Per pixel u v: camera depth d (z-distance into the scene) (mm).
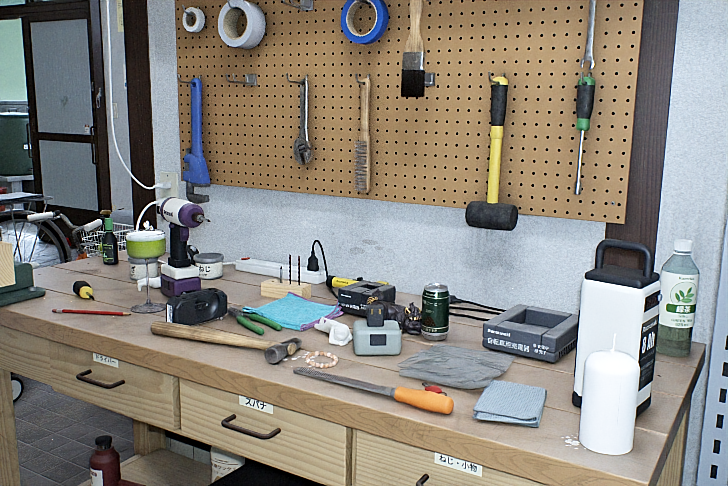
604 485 904
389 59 1631
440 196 1620
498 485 1016
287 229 1894
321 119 1755
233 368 1227
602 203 1434
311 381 1175
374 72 1657
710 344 1393
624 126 1389
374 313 1296
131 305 1587
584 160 1439
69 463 2600
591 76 1406
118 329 1423
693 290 1282
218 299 1480
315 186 1796
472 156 1564
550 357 1260
